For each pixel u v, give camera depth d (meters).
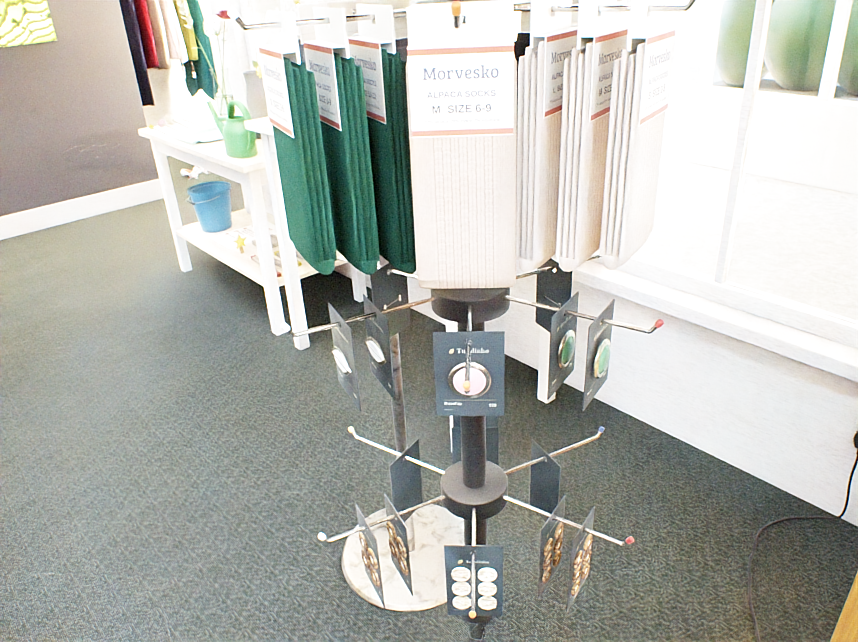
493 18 0.496
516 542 1.647
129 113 4.137
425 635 1.426
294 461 1.964
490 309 0.717
